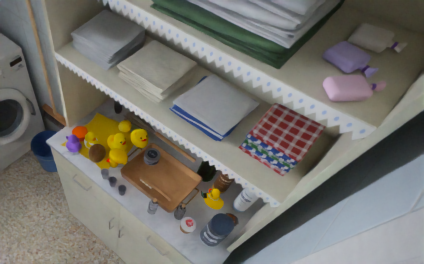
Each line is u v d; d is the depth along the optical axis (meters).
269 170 0.786
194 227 1.101
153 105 0.897
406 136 0.635
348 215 0.559
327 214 0.671
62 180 1.645
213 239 1.020
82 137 1.314
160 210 1.178
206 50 0.601
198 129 0.853
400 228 0.346
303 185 0.667
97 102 1.413
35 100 2.107
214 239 1.017
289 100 0.551
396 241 0.340
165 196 1.178
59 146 1.328
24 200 2.225
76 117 1.364
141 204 1.191
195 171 1.267
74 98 1.263
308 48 0.581
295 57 0.569
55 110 2.001
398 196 0.452
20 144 2.295
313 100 0.522
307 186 0.652
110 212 1.417
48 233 2.101
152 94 0.899
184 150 1.320
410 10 0.586
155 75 0.892
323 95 0.521
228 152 0.814
